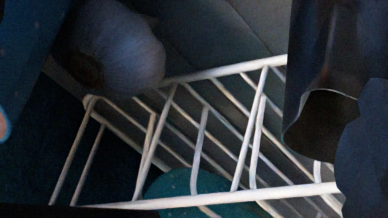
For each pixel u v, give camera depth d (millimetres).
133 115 540
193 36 445
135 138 571
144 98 514
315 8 276
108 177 577
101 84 374
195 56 463
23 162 507
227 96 455
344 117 331
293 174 584
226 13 419
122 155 594
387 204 91
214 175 526
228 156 576
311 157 310
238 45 446
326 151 318
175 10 425
